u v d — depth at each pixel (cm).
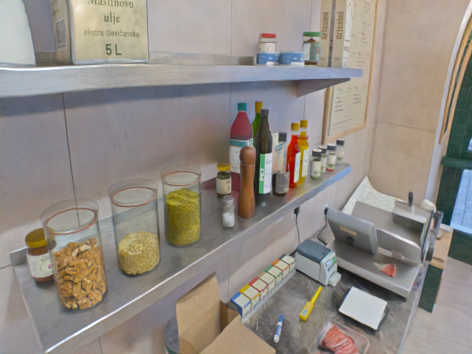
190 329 88.2
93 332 50.8
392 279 140.1
